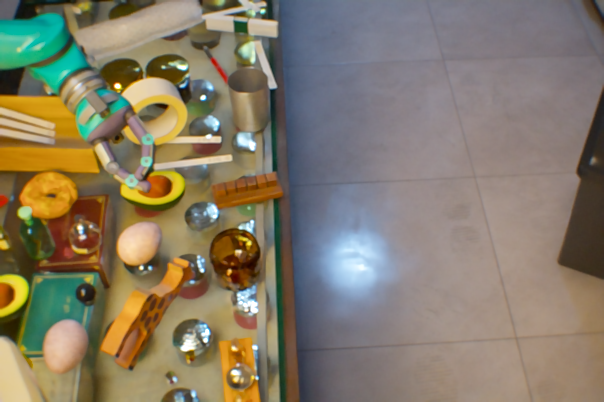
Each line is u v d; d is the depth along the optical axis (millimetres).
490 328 2101
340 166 2515
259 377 1072
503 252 2271
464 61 2855
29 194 1251
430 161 2521
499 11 3061
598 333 2080
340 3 3114
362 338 2092
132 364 1061
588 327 2093
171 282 1123
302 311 2153
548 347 2056
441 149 2556
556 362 2026
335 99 2729
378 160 2529
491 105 2693
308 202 2416
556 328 2095
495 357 2042
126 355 1061
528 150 2545
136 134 957
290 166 2519
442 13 3057
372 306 2159
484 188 2438
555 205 2385
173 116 1351
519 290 2181
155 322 1090
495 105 2693
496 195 2418
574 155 2526
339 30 2994
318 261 2266
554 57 2864
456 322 2117
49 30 967
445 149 2555
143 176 941
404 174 2485
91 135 950
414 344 2075
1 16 3124
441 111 2677
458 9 3073
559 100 2705
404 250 2285
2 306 1087
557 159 2515
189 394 1030
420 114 2669
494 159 2521
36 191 1260
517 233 2316
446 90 2750
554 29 2978
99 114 931
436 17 3040
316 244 2307
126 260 1156
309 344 2083
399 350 2064
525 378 1998
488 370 2017
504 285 2193
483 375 2008
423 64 2848
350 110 2690
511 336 2083
